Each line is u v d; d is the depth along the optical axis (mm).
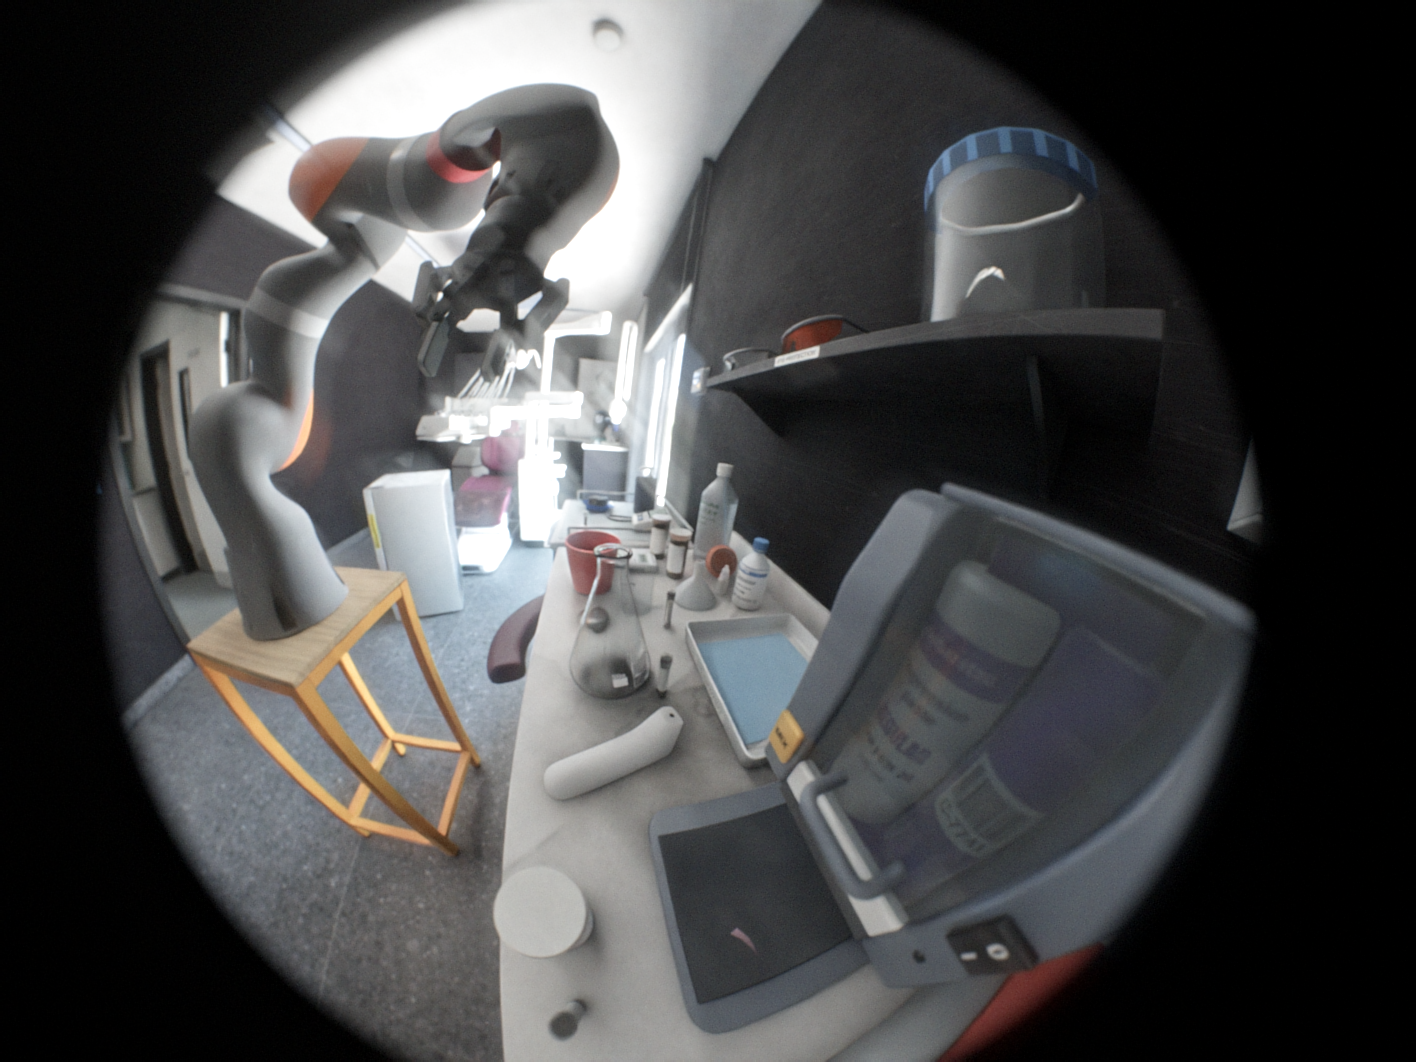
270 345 169
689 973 87
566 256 1880
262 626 247
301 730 627
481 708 1097
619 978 87
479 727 1009
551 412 1985
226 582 969
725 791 238
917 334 161
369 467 2268
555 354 4296
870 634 104
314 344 236
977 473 240
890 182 230
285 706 663
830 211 364
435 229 206
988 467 226
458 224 214
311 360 249
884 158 216
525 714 284
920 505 101
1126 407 73
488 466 2908
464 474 3202
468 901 436
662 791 233
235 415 161
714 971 88
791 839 177
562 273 2184
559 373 4165
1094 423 116
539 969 82
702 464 1082
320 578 357
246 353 644
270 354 177
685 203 1172
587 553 485
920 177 185
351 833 441
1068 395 112
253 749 430
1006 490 209
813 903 127
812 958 91
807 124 321
